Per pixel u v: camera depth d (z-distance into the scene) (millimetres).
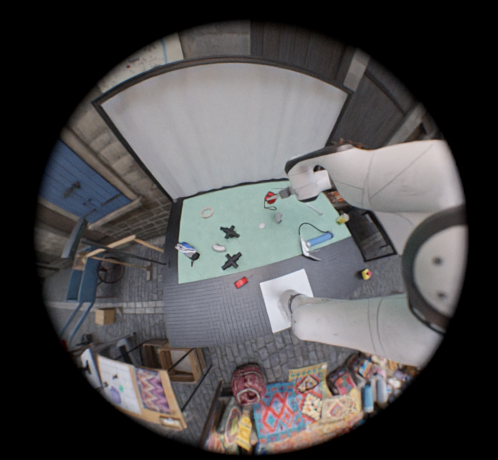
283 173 978
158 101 235
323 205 870
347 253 664
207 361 863
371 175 86
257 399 469
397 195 64
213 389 669
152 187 803
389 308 71
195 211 813
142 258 415
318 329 168
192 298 534
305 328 187
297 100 367
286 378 760
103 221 726
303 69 195
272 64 185
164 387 290
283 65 187
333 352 868
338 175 144
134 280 1254
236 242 697
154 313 1079
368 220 1905
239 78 252
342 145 120
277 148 708
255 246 687
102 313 741
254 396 472
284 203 857
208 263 632
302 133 585
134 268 1348
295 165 266
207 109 361
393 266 1369
